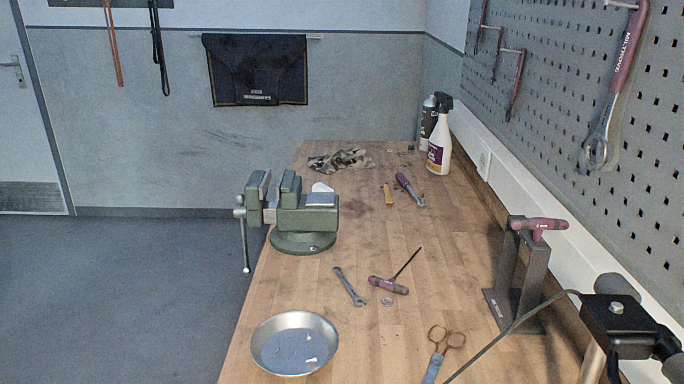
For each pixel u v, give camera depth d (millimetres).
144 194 3020
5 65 2604
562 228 755
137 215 3087
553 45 910
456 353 772
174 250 2712
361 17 2535
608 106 682
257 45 2522
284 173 1084
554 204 884
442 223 1201
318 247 1056
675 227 564
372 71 2661
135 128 2824
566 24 857
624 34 650
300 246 1052
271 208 1067
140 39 2597
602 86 732
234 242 2806
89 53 2633
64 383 1798
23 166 2942
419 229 1169
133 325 2109
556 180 888
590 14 772
